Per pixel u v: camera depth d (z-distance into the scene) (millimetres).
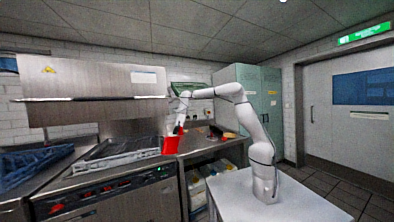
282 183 545
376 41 896
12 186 545
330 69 1267
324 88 1325
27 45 917
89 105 584
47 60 517
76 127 1055
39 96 508
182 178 821
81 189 559
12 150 879
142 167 676
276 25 928
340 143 1249
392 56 935
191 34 1002
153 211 724
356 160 1158
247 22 876
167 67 1414
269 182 439
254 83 1324
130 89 664
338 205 980
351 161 1189
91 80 586
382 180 1031
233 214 410
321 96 1356
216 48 1300
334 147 1295
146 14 751
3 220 456
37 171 661
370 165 1083
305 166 1537
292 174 1392
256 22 880
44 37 951
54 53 984
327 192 1114
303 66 1489
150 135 1292
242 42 1187
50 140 967
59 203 526
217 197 484
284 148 1624
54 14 718
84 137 1063
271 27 952
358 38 946
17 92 899
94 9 694
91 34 939
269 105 1458
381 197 1036
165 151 617
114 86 630
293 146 1512
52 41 977
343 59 1174
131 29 898
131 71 664
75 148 1019
